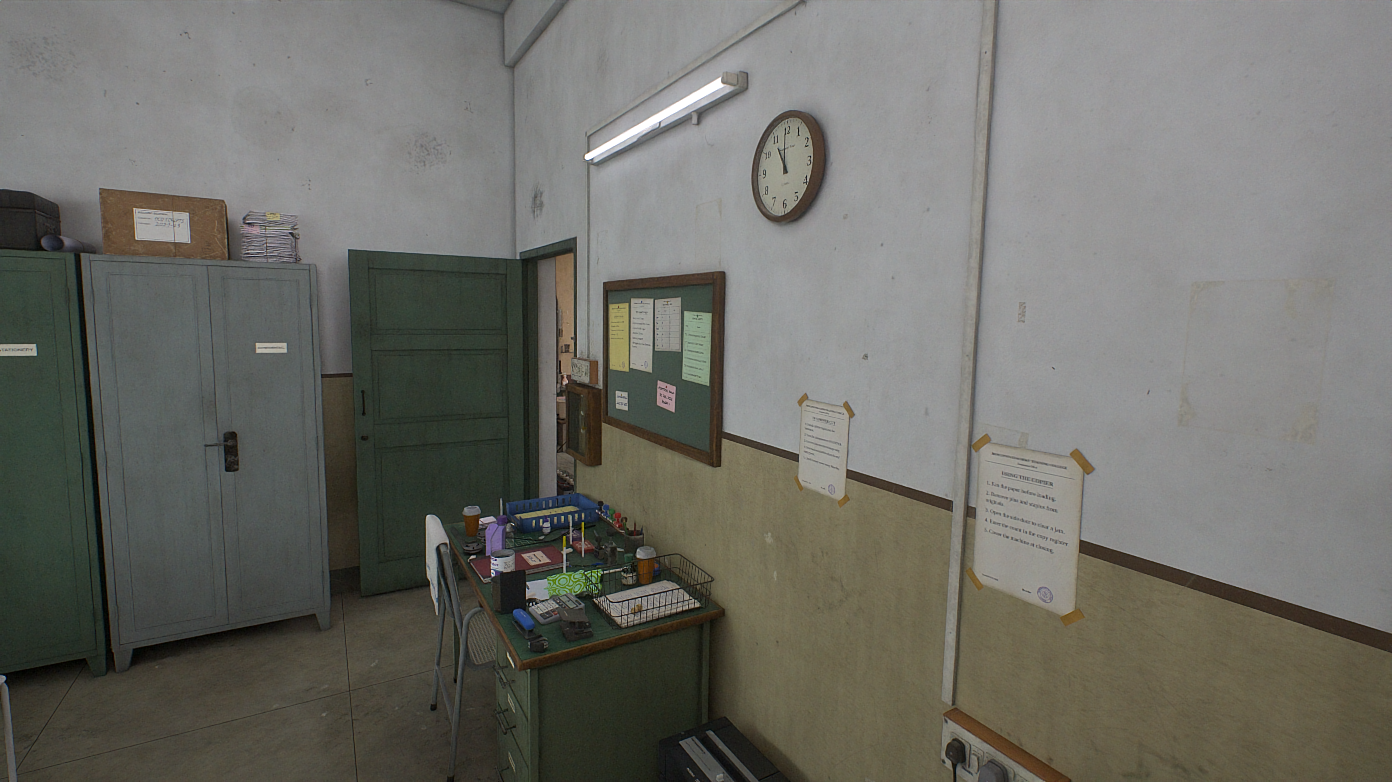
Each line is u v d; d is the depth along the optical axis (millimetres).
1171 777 1031
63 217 3151
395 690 2938
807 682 1815
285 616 3366
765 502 1957
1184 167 986
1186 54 978
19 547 2814
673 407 2411
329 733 2633
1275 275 897
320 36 3621
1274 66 890
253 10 3455
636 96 2625
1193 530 993
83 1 3114
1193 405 987
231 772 2402
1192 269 982
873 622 1585
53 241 2893
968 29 1298
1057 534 1176
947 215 1358
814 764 1801
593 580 2341
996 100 1251
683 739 1952
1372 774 831
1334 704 860
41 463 2824
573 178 3292
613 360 2888
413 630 3491
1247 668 940
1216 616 971
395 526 3925
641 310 2619
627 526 2862
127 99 3230
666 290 2427
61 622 2910
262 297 3181
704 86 2171
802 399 1786
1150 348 1035
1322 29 846
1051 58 1156
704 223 2204
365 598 3867
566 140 3362
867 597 1600
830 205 1664
